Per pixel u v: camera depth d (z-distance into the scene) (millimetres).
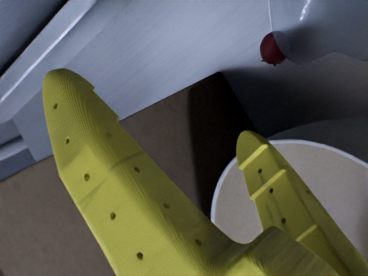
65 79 161
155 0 604
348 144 367
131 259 144
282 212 197
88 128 150
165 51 617
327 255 183
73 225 450
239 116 568
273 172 202
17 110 818
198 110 547
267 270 130
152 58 632
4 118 820
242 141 214
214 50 575
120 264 145
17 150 1082
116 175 145
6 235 424
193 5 574
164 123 524
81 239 449
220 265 137
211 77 569
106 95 700
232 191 455
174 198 149
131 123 507
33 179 448
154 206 143
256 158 209
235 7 544
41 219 440
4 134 1153
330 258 182
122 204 145
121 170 146
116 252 146
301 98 530
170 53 613
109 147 148
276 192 201
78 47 679
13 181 440
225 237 149
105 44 673
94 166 148
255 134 211
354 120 408
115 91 687
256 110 566
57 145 155
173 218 143
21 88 713
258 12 530
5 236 423
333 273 141
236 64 564
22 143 1086
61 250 439
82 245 448
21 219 433
